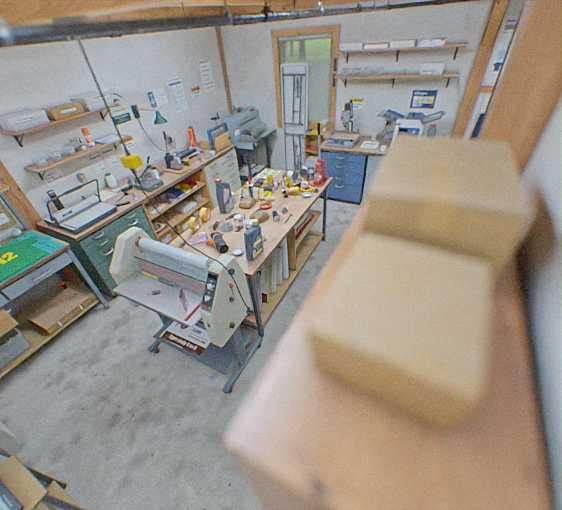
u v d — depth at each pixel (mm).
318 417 431
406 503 348
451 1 3089
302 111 4621
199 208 4314
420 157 653
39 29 700
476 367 350
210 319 1770
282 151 5283
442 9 3229
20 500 1450
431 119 3561
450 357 362
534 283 605
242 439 416
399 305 432
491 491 351
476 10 3112
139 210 3251
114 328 2974
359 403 442
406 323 406
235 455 450
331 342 408
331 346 414
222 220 2743
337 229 4026
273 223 2658
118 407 2336
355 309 433
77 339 2903
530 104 784
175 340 2535
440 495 352
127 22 874
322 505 365
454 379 341
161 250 2005
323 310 436
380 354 372
